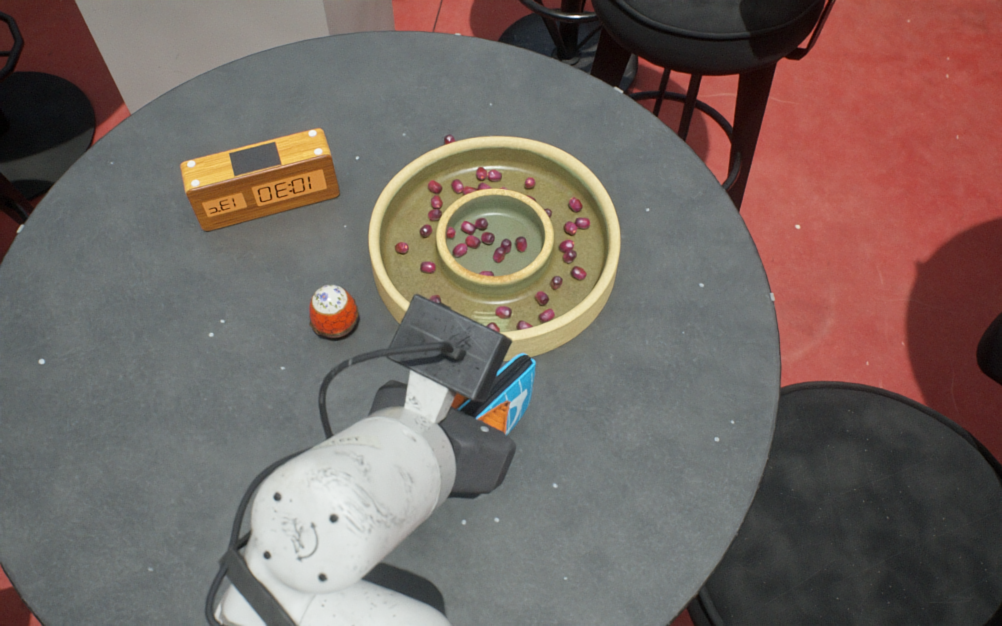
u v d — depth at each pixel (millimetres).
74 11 2635
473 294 892
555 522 779
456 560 764
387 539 487
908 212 2201
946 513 1011
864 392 1106
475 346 561
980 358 969
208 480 805
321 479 468
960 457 1047
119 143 1017
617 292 901
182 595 752
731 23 1441
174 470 811
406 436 545
